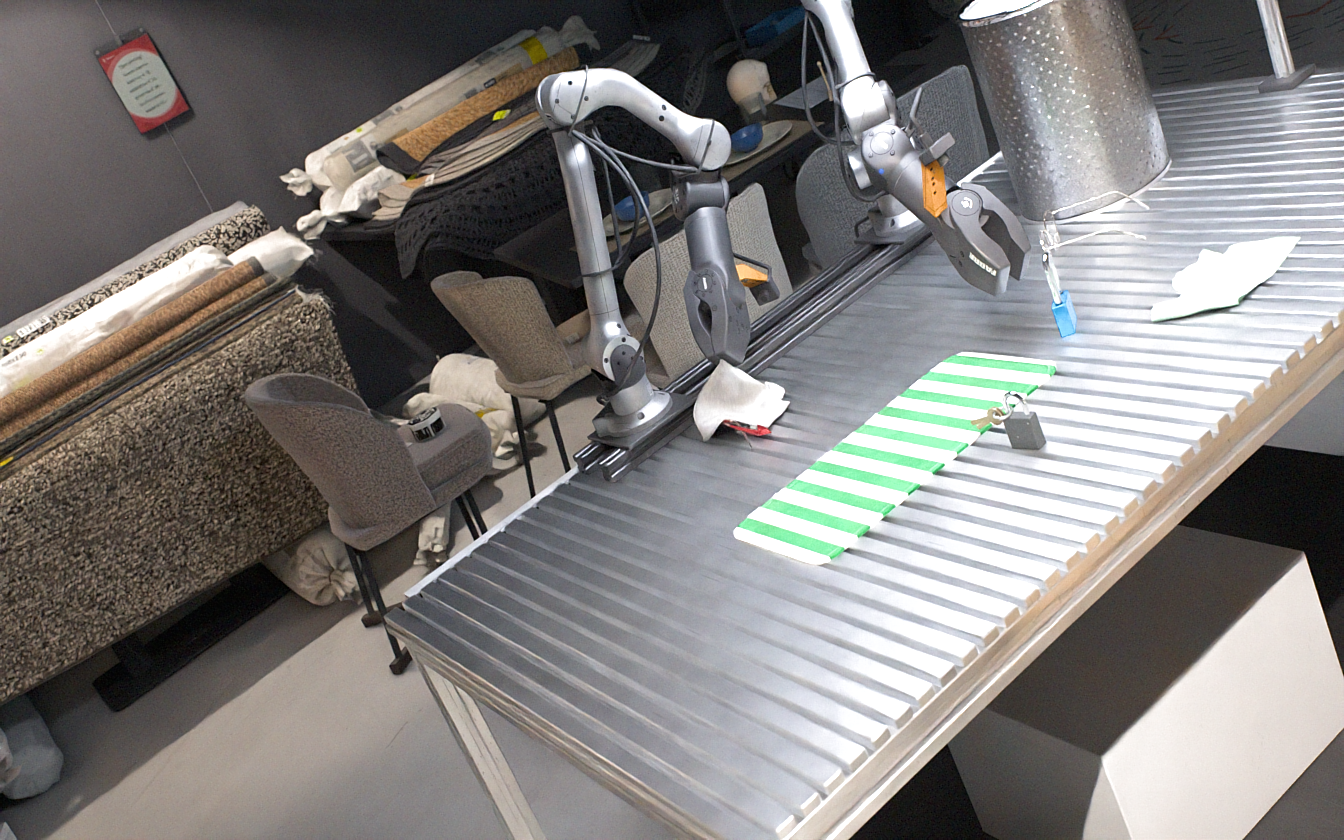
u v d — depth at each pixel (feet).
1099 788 6.239
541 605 6.249
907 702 4.596
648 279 11.978
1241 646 6.501
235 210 19.396
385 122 20.130
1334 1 18.178
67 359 17.079
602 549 6.501
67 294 18.592
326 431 12.917
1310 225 6.124
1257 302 5.755
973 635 4.691
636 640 5.622
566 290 18.994
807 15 7.208
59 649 14.777
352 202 19.503
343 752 12.853
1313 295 5.613
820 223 12.774
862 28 25.773
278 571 16.671
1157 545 7.173
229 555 15.558
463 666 6.087
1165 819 6.336
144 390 15.499
